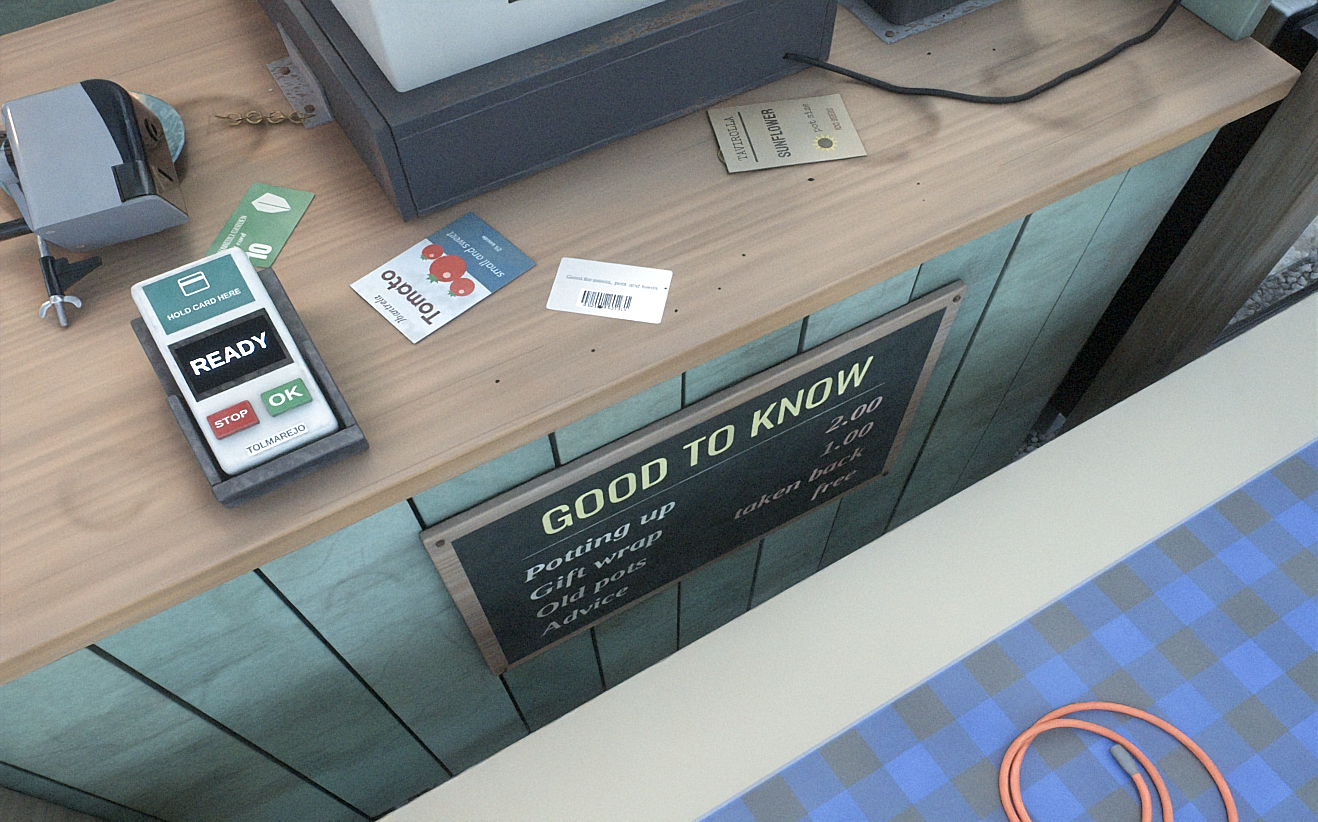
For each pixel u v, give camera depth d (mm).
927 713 808
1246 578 868
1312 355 991
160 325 689
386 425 724
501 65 773
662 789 779
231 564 678
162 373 702
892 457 1260
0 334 770
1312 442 938
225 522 684
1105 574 870
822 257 805
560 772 787
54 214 748
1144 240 1144
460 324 772
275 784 1122
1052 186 848
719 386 904
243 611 798
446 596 960
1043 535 891
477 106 764
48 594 658
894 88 902
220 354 690
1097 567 875
